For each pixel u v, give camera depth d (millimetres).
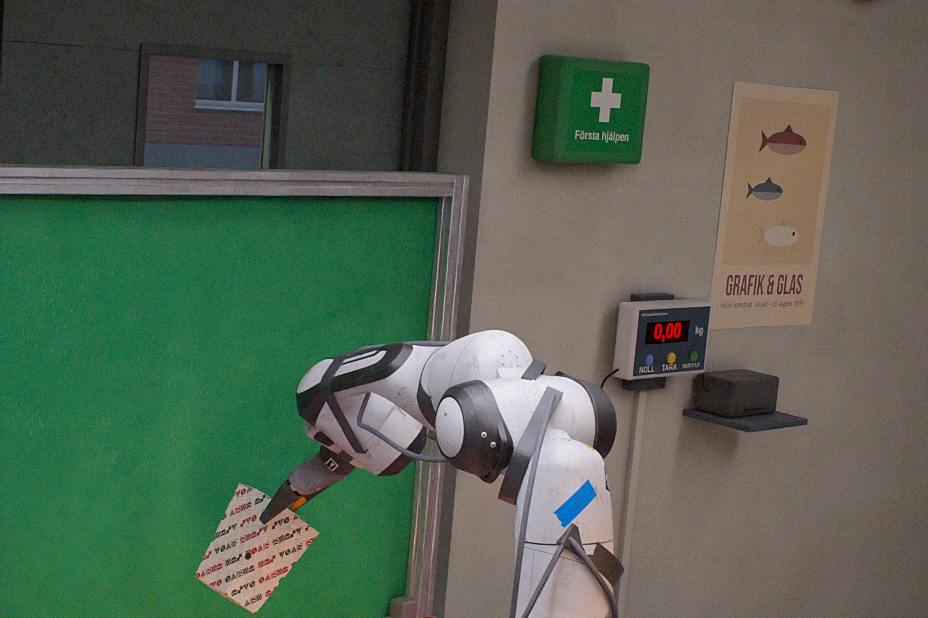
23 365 2701
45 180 2635
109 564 2881
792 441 4562
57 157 3183
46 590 2801
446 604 3783
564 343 3902
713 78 4103
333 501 3218
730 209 4223
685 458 4267
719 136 4153
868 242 4649
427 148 3718
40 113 3146
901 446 4926
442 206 3259
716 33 4083
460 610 3816
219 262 2941
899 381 4864
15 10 3079
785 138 4324
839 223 4544
